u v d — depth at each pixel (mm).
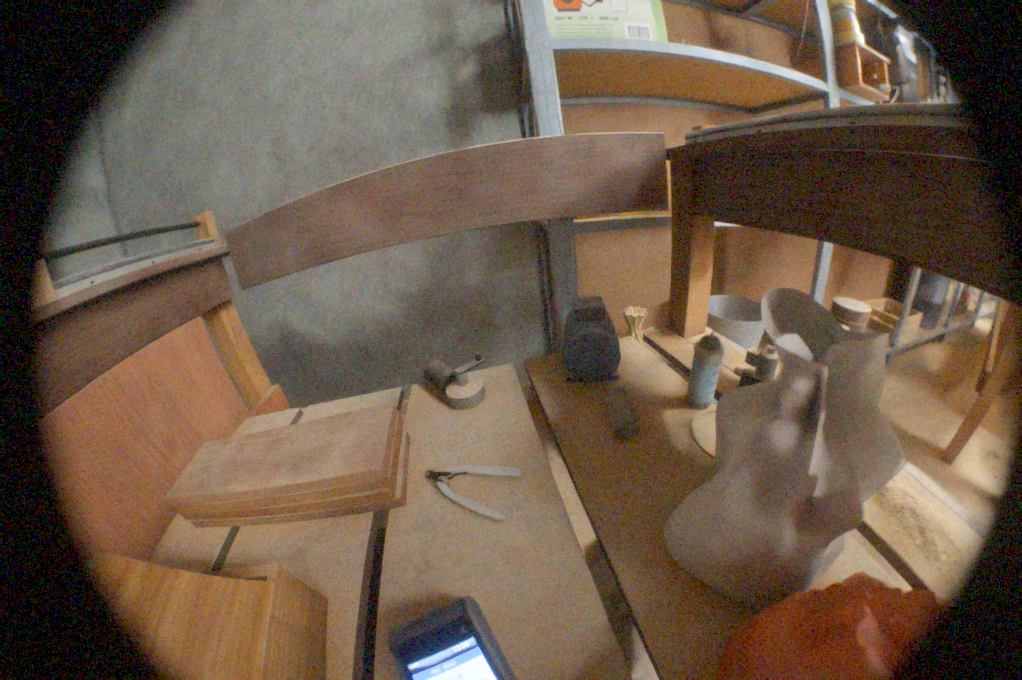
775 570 158
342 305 1204
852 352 145
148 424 278
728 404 244
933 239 137
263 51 643
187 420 372
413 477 389
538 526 306
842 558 171
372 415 402
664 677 144
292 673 117
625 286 1198
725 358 546
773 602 153
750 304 1070
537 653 182
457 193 519
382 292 1190
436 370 564
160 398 316
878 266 1156
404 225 541
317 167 927
